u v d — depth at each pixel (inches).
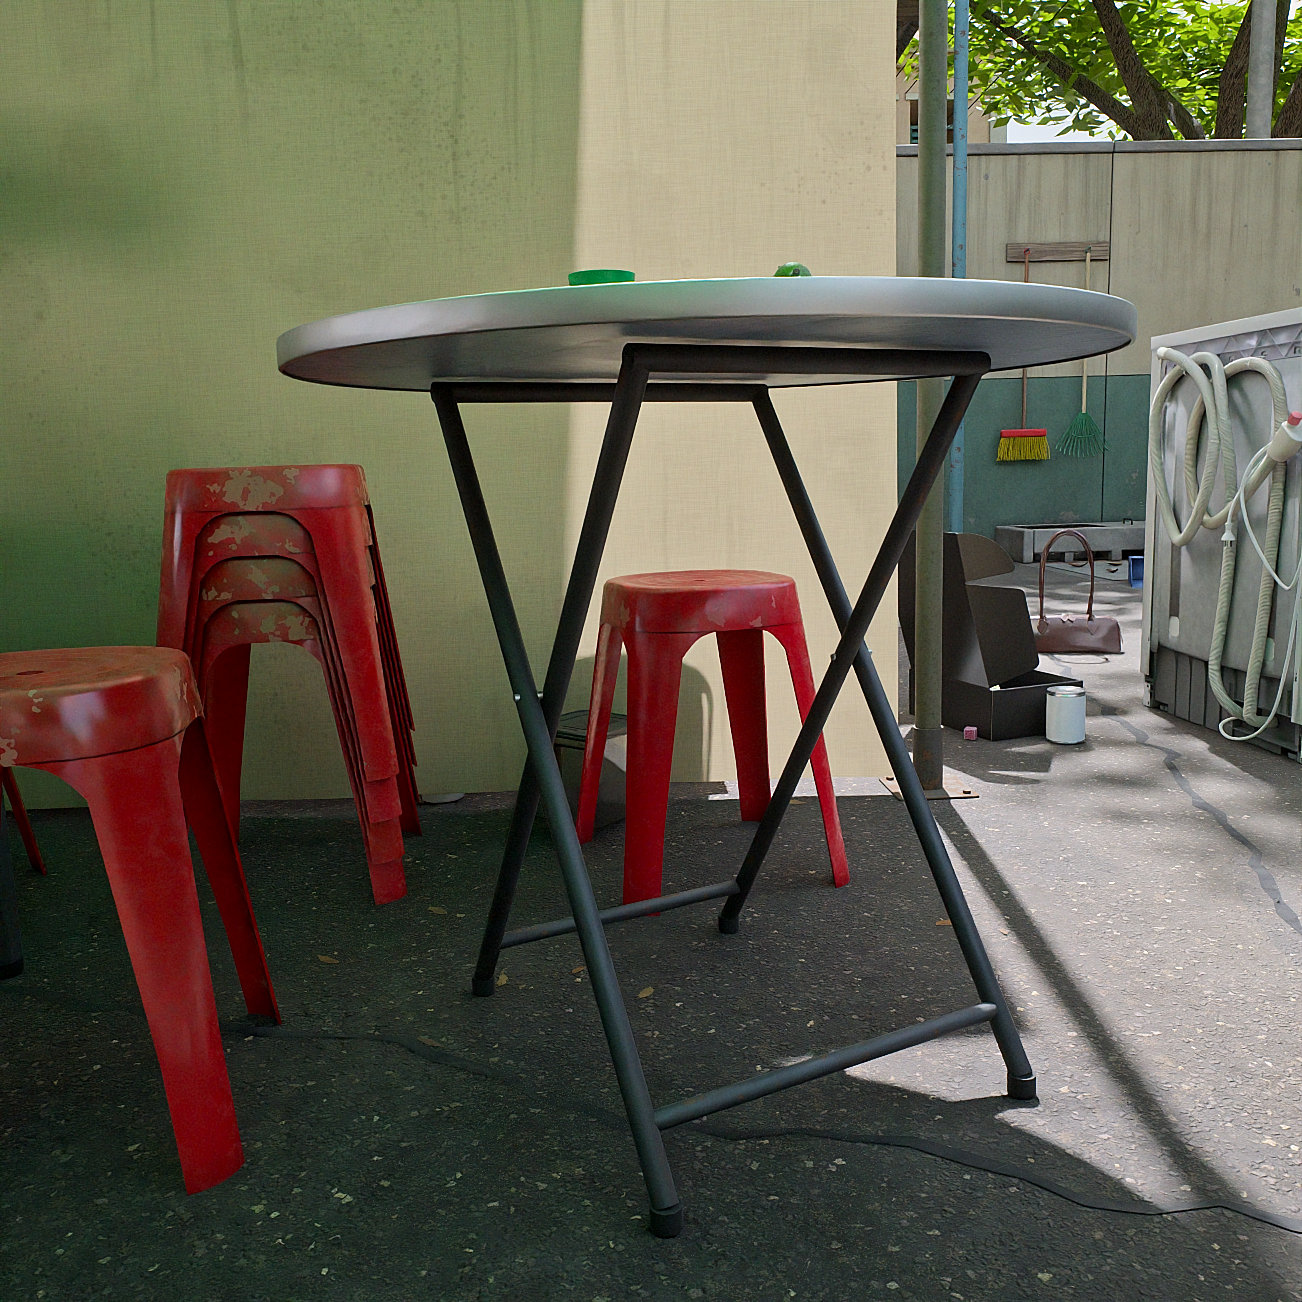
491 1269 36.18
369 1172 41.38
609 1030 39.30
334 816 84.43
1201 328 99.16
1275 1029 49.51
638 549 83.72
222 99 77.22
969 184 262.55
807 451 82.26
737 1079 46.84
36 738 38.72
